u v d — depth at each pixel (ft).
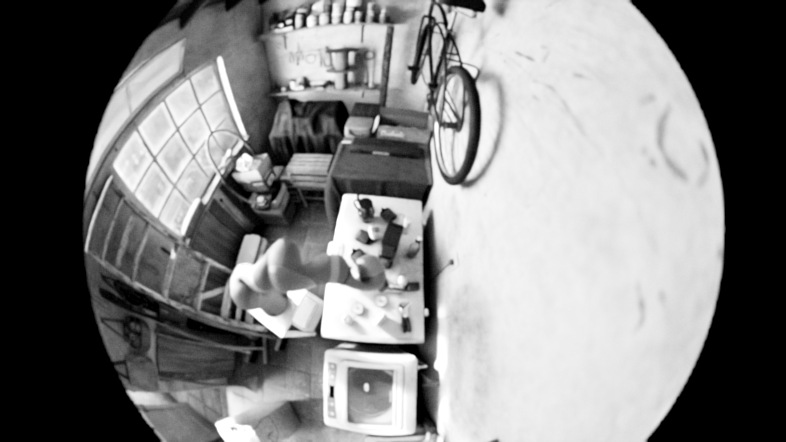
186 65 1.345
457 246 3.511
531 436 0.795
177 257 2.220
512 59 1.631
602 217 0.851
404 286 4.143
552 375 0.973
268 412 2.990
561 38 0.770
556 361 0.997
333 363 3.103
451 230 3.898
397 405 2.680
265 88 5.573
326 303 3.730
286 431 2.912
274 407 3.469
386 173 5.444
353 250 4.281
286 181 6.936
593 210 0.932
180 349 2.089
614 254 0.732
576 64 0.767
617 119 0.594
